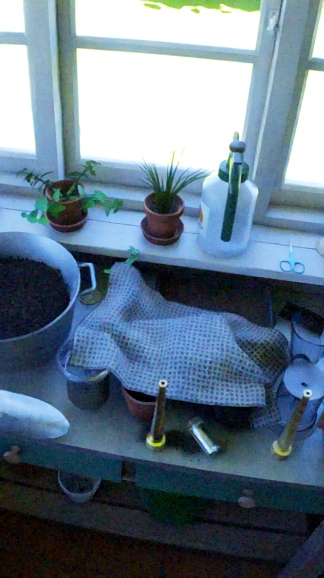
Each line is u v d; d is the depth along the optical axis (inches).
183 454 34.09
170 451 34.28
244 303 43.09
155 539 51.28
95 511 53.71
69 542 58.43
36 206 43.68
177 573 55.51
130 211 48.80
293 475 32.64
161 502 50.17
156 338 37.71
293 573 46.02
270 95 39.64
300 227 46.47
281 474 32.73
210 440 33.73
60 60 43.75
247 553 49.83
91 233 46.28
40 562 56.47
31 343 36.96
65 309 40.56
